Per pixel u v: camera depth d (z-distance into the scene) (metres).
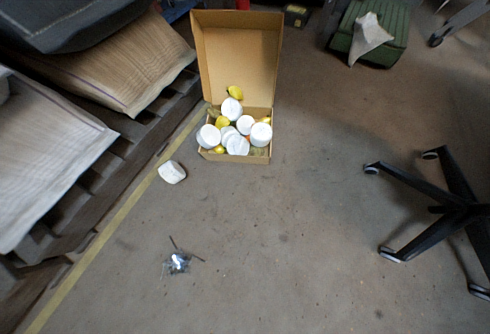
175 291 0.474
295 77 0.873
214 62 0.554
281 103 0.790
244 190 0.607
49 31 0.282
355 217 0.568
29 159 0.348
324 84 0.852
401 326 0.440
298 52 0.971
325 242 0.534
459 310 0.454
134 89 0.504
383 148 0.689
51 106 0.370
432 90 0.850
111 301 0.460
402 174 0.509
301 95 0.815
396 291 0.476
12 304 0.391
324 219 0.565
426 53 0.996
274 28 0.472
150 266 0.500
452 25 0.908
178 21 1.126
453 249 0.524
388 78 0.884
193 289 0.477
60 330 0.428
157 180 0.621
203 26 0.484
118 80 0.458
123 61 0.456
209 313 0.453
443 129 0.738
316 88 0.838
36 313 0.442
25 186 0.356
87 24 0.313
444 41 1.063
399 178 0.529
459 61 0.969
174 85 0.651
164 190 0.604
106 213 0.566
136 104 0.513
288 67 0.908
